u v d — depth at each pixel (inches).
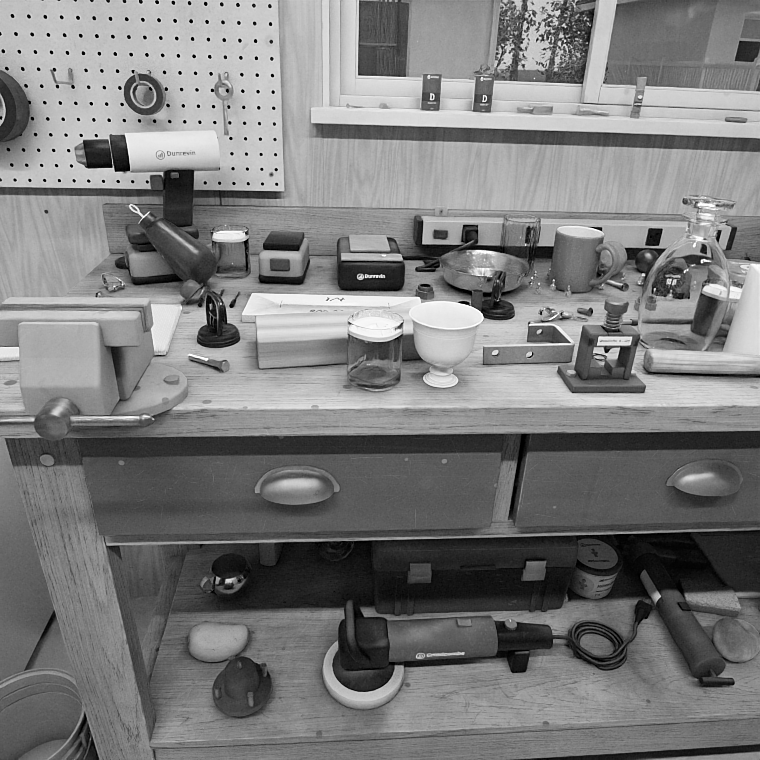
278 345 29.48
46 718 47.88
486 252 43.83
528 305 39.07
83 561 32.38
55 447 29.14
